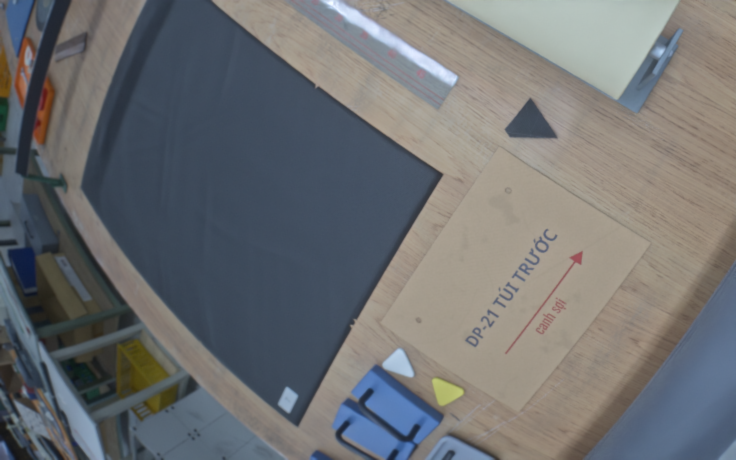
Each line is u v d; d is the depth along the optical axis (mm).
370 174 543
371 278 528
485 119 547
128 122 564
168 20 580
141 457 761
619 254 523
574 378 508
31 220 1059
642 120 541
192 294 530
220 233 540
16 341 511
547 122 544
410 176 542
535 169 539
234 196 545
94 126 567
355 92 556
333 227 537
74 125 570
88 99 574
